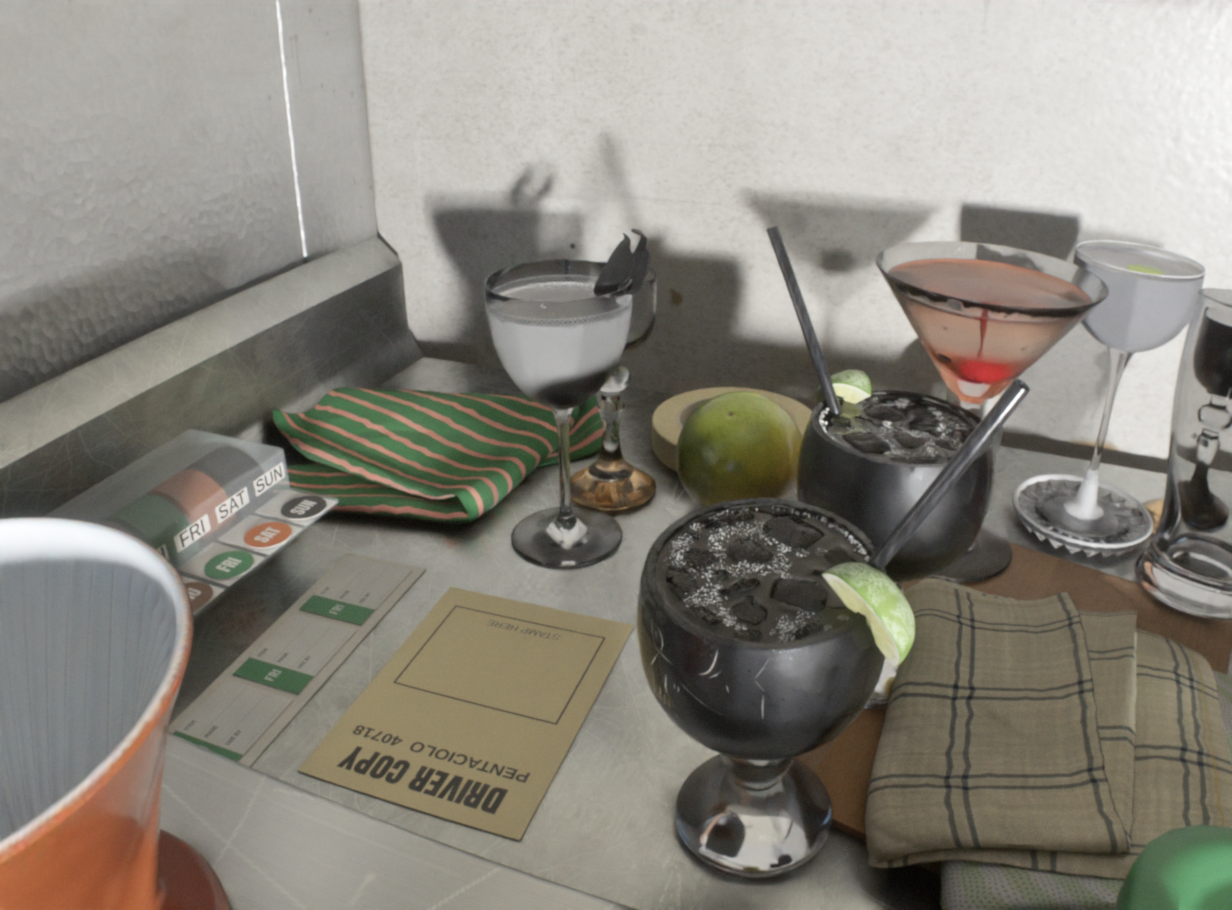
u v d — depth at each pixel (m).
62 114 0.476
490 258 0.759
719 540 0.292
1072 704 0.345
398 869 0.259
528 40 0.665
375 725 0.388
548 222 0.726
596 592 0.477
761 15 0.596
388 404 0.638
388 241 0.790
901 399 0.385
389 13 0.695
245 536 0.461
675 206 0.681
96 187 0.509
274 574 0.491
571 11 0.643
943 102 0.577
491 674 0.419
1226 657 0.407
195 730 0.381
